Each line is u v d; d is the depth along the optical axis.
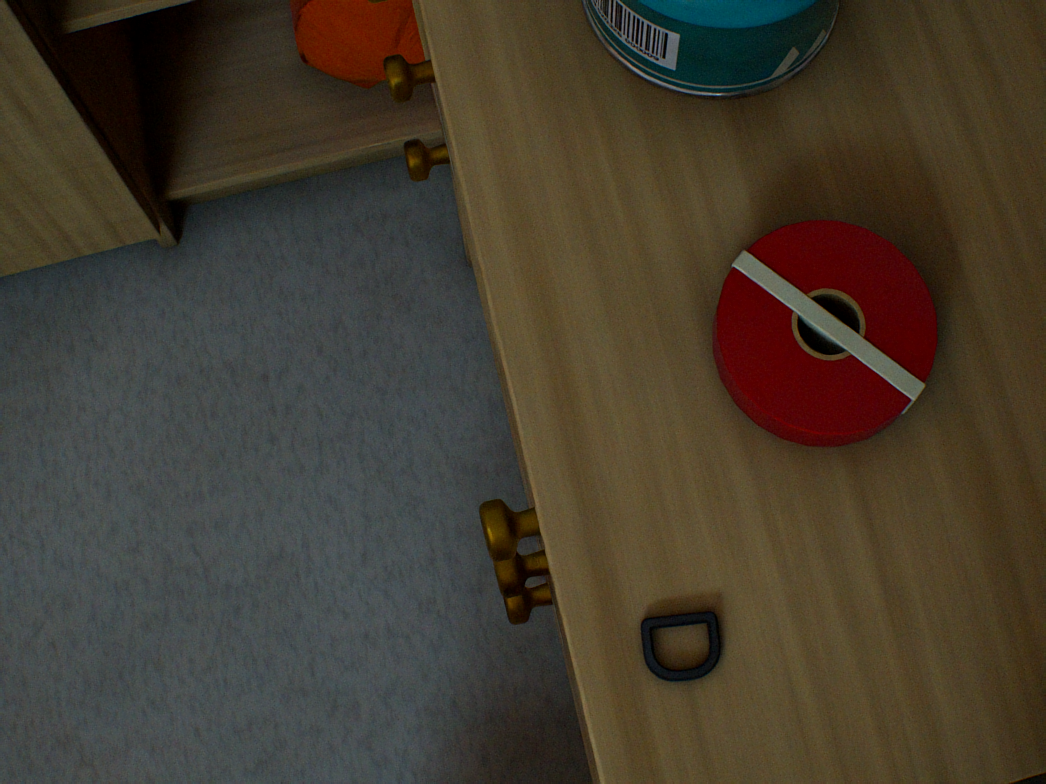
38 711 1.394
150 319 1.501
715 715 0.538
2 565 1.435
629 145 0.601
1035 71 0.606
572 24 0.617
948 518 0.555
